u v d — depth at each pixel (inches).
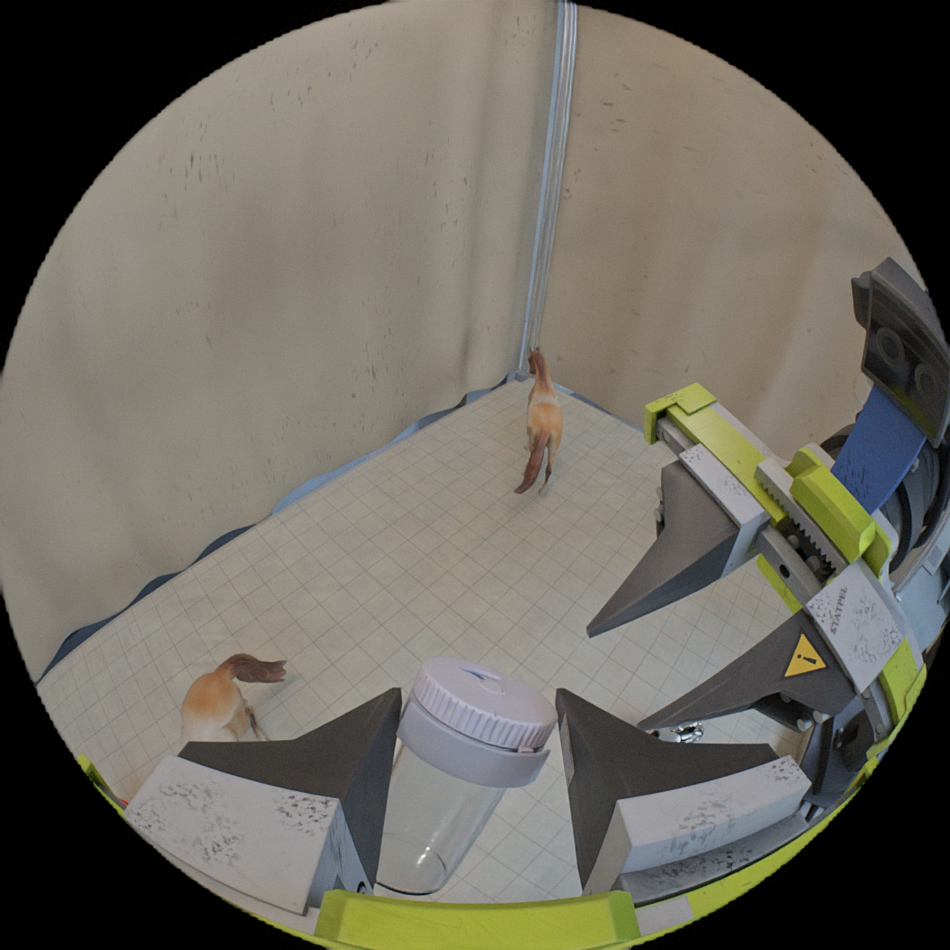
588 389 33.68
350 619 18.48
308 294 18.35
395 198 18.59
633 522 24.28
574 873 10.88
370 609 18.98
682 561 5.22
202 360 15.43
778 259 19.40
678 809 2.06
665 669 17.49
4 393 7.32
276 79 10.25
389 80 13.69
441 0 10.19
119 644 15.21
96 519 14.29
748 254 20.60
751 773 2.21
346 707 15.44
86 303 9.87
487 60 16.14
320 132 13.67
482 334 30.56
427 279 23.87
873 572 4.06
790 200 16.64
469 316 28.52
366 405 24.77
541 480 26.38
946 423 2.65
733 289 22.47
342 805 2.30
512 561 21.68
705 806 2.02
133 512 15.78
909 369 2.96
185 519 18.45
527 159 23.41
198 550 19.81
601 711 3.89
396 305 22.74
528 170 24.24
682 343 26.38
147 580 18.05
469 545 22.25
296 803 2.15
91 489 13.71
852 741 10.65
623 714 15.92
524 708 4.23
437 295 25.12
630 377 30.24
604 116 20.88
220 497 19.89
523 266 30.14
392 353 24.38
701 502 5.51
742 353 24.16
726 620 19.45
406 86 14.58
